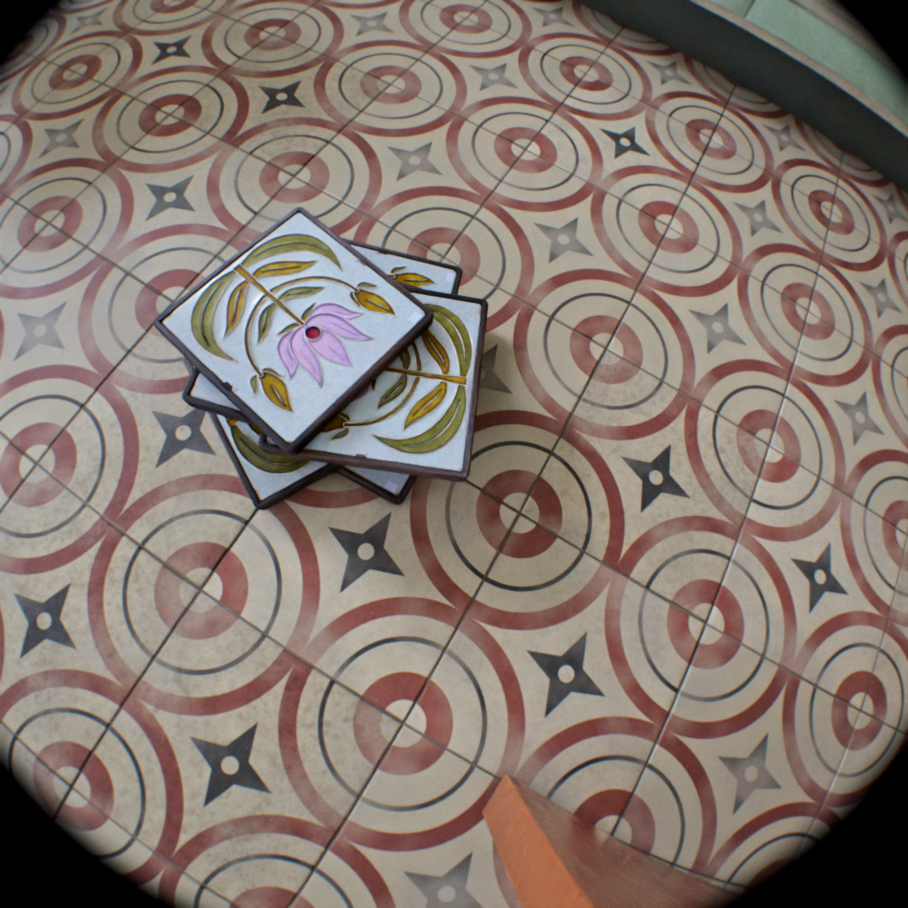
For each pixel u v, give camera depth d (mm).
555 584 429
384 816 355
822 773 390
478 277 527
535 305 521
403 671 394
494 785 371
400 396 390
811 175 648
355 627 401
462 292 517
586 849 280
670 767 386
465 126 599
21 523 396
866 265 602
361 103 596
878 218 639
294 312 390
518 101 625
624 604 429
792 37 550
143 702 363
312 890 330
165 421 440
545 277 534
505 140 598
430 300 421
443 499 443
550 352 504
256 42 621
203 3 646
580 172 592
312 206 535
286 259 406
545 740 386
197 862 326
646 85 668
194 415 445
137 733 355
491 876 346
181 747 356
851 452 504
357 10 663
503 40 668
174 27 622
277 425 359
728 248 578
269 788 353
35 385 437
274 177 544
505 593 422
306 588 407
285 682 381
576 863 241
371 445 374
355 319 393
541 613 419
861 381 537
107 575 392
